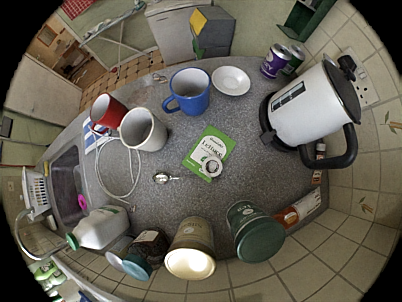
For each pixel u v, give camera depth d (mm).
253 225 158
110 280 148
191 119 292
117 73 1264
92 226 143
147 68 1258
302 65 257
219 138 286
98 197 279
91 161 286
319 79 99
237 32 524
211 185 283
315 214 275
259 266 203
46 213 260
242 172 285
